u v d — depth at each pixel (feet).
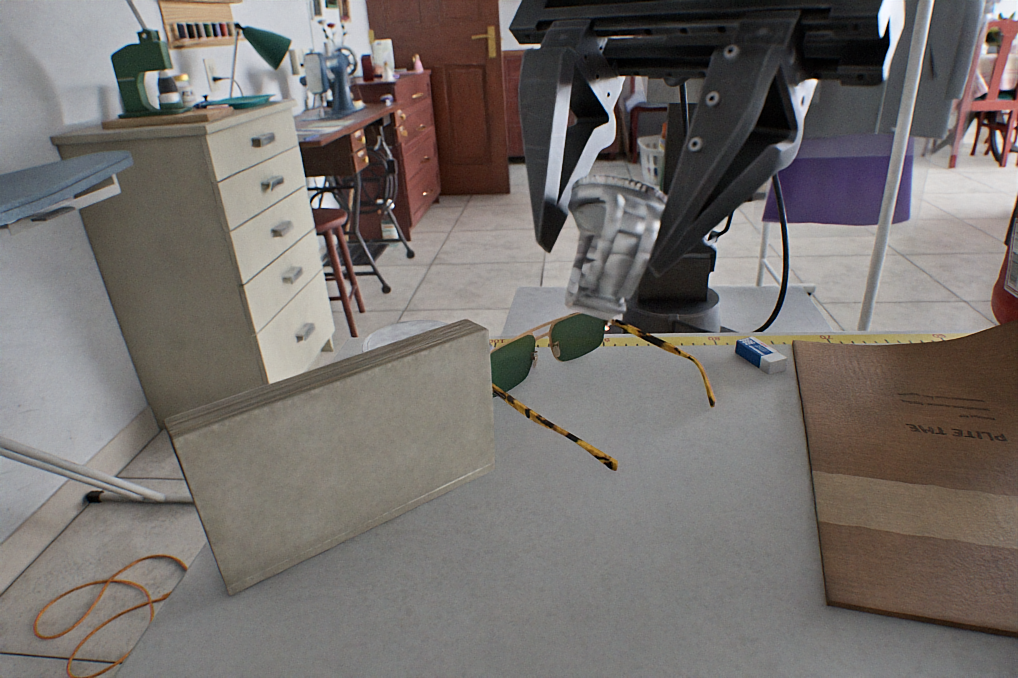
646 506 1.273
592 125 0.917
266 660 0.999
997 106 14.179
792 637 0.982
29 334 4.959
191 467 0.986
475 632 1.028
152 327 5.951
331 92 10.713
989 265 9.233
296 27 9.900
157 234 5.512
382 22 13.222
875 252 5.103
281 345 6.387
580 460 1.419
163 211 5.409
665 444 1.453
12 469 4.777
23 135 4.896
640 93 16.943
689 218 0.715
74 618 4.351
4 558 4.644
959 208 11.876
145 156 5.200
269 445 1.053
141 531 5.133
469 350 1.233
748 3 0.713
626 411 1.584
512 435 1.520
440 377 1.214
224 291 5.711
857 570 1.074
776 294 3.376
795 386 1.641
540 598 1.083
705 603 1.052
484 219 12.870
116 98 5.944
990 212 11.562
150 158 5.205
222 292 5.717
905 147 4.717
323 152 8.054
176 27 6.796
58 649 4.120
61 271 5.291
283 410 1.046
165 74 5.246
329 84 8.659
